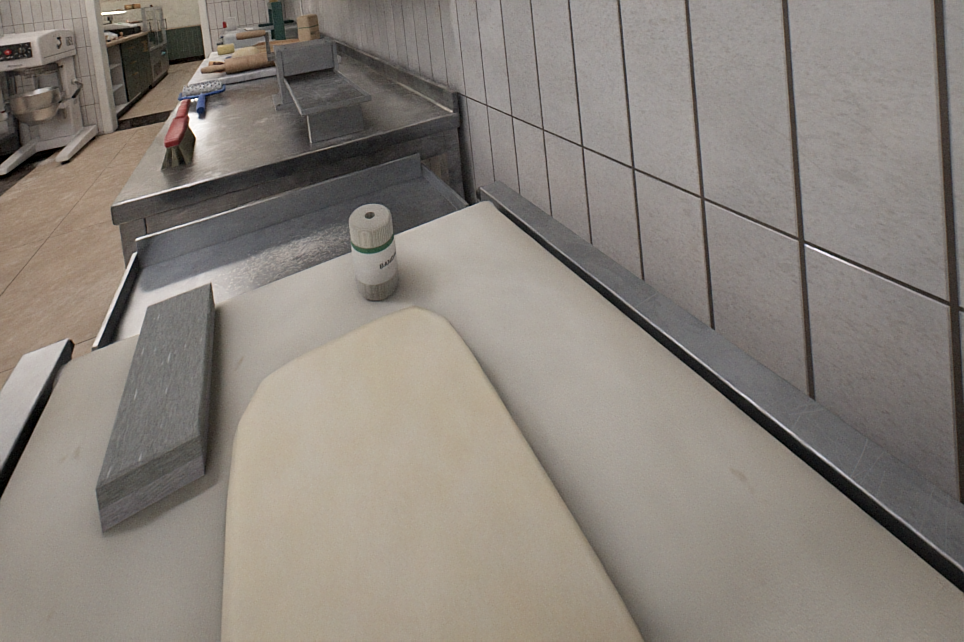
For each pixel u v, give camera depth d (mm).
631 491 225
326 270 431
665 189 444
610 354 304
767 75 343
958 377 266
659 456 239
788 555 195
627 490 225
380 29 1327
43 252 1912
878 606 177
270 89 1260
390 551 192
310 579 186
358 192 678
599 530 211
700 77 395
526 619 169
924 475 285
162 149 827
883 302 294
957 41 249
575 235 432
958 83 251
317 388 276
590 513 218
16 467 272
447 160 852
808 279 334
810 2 311
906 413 290
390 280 384
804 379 345
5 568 222
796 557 194
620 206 504
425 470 222
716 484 224
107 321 436
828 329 326
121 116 4309
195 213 662
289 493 219
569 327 331
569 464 240
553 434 256
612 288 357
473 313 355
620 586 191
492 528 197
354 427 248
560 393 280
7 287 1684
